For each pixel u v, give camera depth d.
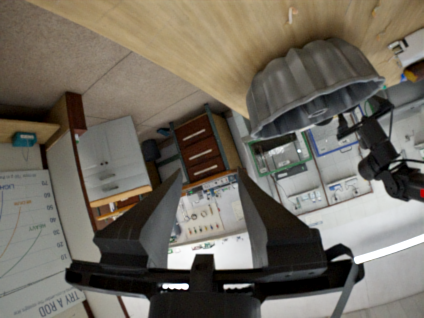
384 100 0.418
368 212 2.396
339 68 0.243
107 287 0.111
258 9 0.202
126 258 0.111
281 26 0.242
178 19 0.190
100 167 2.096
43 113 1.538
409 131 2.113
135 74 1.577
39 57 0.989
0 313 0.868
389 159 0.402
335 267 0.106
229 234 3.106
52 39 0.919
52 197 1.513
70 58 1.124
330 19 0.240
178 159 3.557
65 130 1.422
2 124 1.054
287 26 0.244
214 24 0.212
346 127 0.478
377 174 0.445
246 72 0.349
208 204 3.347
